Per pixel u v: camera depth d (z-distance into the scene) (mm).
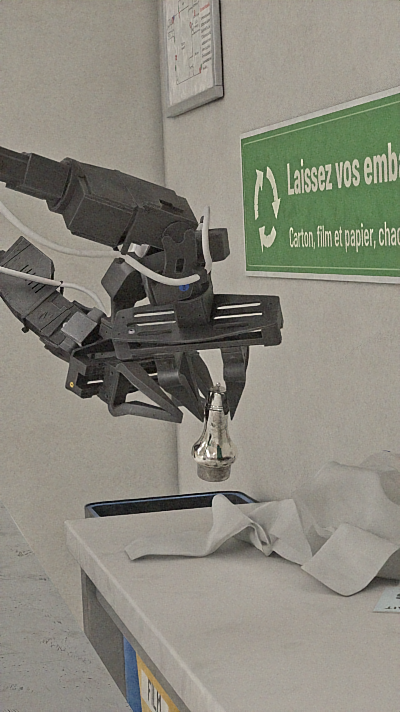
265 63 2588
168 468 3500
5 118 3340
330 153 2258
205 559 1207
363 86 2116
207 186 3052
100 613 1375
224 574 1150
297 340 2506
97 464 3455
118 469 3469
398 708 809
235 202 2843
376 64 2060
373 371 2150
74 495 3446
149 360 1377
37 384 3404
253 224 2706
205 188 3070
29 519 3422
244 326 1242
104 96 3395
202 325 1224
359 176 2139
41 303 1443
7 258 1456
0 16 3320
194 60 3042
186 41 3100
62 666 1043
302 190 2406
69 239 3398
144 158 3430
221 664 908
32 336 3393
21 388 3395
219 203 2964
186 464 3412
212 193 3014
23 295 1445
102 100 3394
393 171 2006
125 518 1401
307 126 2360
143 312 1259
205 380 1359
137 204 1113
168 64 3279
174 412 1303
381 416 2129
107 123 3401
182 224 1149
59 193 1105
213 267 3045
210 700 844
